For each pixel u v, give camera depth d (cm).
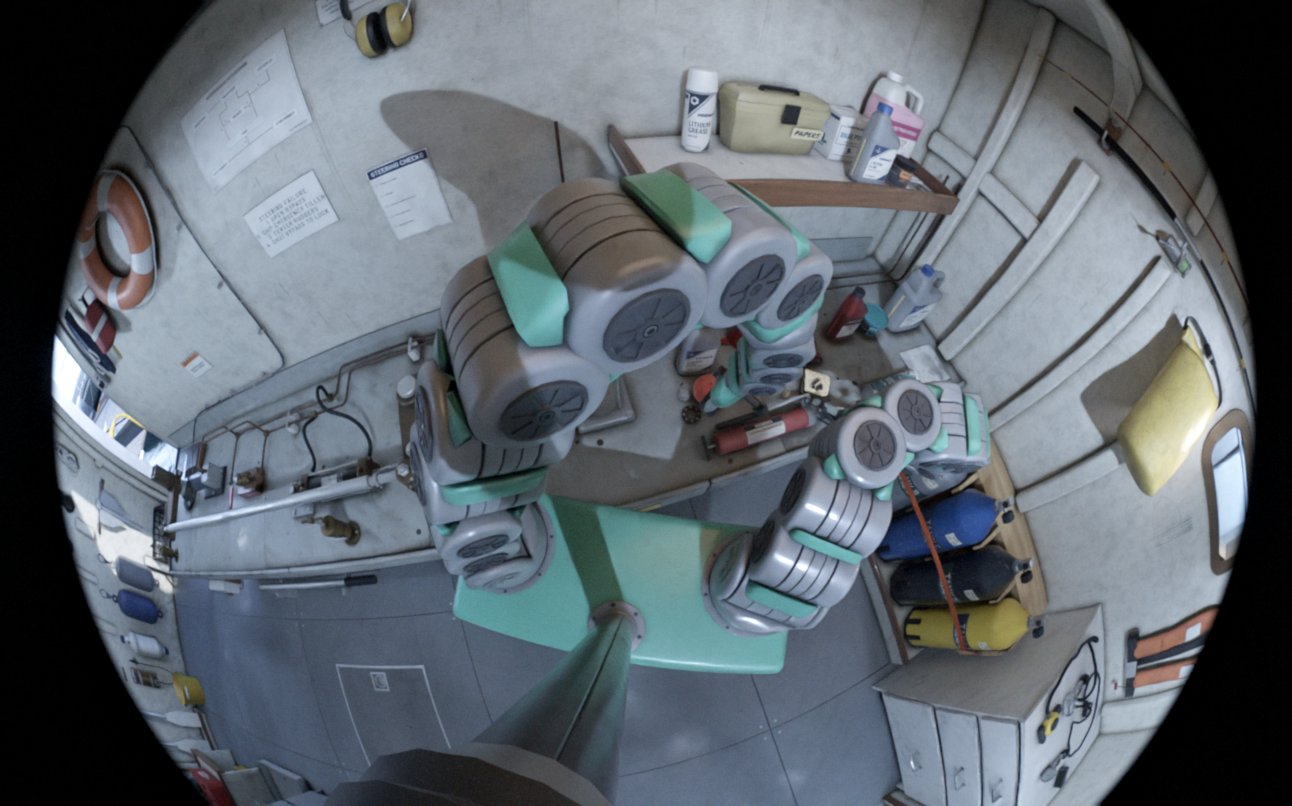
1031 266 64.8
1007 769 27.1
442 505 25.5
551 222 18.5
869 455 35.8
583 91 59.4
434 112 51.2
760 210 19.9
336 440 87.8
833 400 101.8
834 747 93.6
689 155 69.3
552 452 27.4
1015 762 25.9
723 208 19.4
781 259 20.4
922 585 100.1
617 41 50.7
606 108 64.6
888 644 112.7
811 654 116.0
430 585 122.0
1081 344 55.7
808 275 24.7
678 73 60.3
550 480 87.6
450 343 19.9
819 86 66.7
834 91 68.2
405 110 47.7
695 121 63.3
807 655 115.9
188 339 50.3
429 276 87.4
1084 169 33.1
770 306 25.8
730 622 47.7
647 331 19.2
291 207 49.5
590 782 5.7
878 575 119.5
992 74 46.3
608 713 11.8
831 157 75.5
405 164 58.0
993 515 74.8
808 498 36.1
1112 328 41.5
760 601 41.0
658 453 92.3
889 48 54.0
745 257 19.0
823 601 37.2
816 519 36.0
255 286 58.1
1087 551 52.9
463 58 43.6
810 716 102.4
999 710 43.4
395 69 38.8
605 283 15.9
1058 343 64.5
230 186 33.3
